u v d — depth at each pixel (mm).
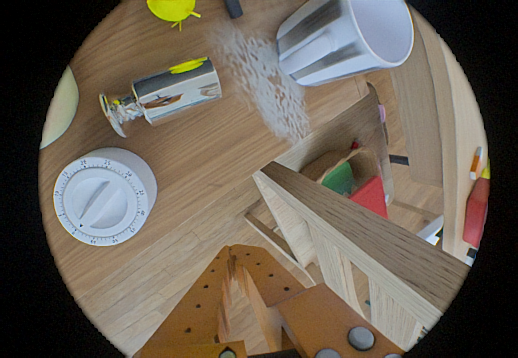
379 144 591
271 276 79
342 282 249
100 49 132
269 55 191
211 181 195
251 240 1011
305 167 480
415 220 1730
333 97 234
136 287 814
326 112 234
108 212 133
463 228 351
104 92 117
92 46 128
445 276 92
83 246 157
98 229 127
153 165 170
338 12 115
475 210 302
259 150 209
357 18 172
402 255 116
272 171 324
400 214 1575
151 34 146
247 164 207
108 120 119
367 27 171
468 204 313
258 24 180
